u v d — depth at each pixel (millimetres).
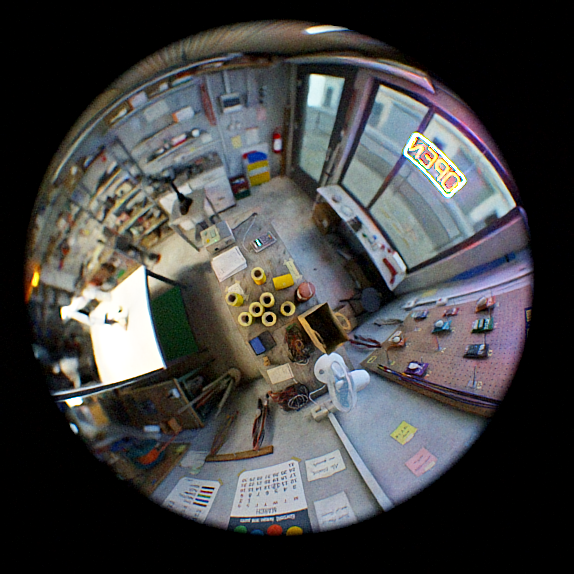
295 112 1160
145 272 1037
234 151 1631
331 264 1955
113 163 565
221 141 1369
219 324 1712
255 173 2181
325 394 681
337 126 921
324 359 744
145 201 1294
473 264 403
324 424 434
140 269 1007
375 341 841
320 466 201
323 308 727
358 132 842
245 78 573
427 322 576
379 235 1409
